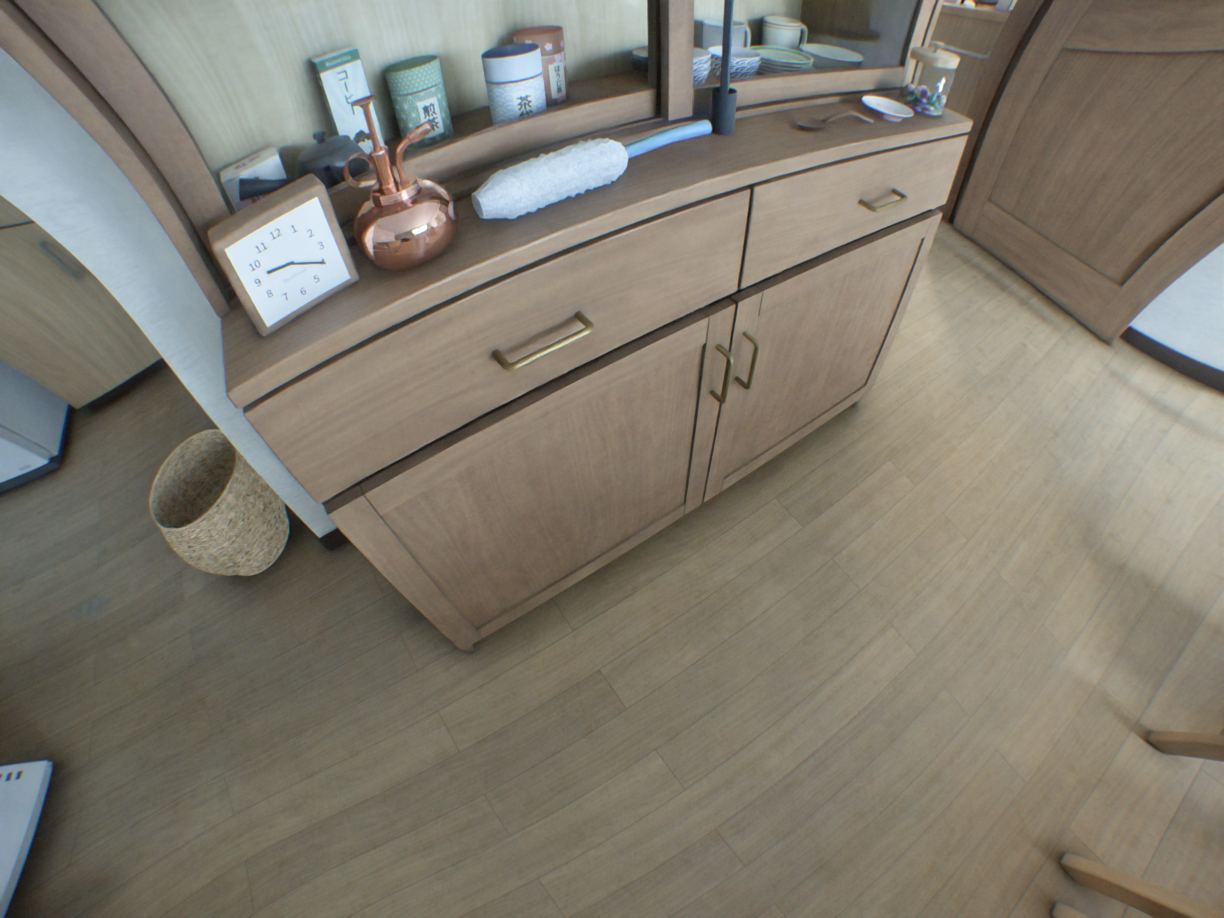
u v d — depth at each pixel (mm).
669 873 883
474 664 1164
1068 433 1443
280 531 1283
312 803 960
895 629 1150
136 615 1218
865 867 845
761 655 1146
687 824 944
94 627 1194
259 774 988
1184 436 1407
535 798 988
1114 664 1013
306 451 526
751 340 844
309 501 1191
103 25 310
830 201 733
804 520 1334
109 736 1021
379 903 840
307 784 985
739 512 1358
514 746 1055
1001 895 785
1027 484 1345
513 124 576
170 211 386
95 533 1389
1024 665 1048
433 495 710
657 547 1315
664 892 859
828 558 1270
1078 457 1385
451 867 895
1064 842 824
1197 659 1005
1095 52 1350
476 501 775
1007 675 1042
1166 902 663
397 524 706
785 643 1157
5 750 1015
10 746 1019
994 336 1714
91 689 1090
